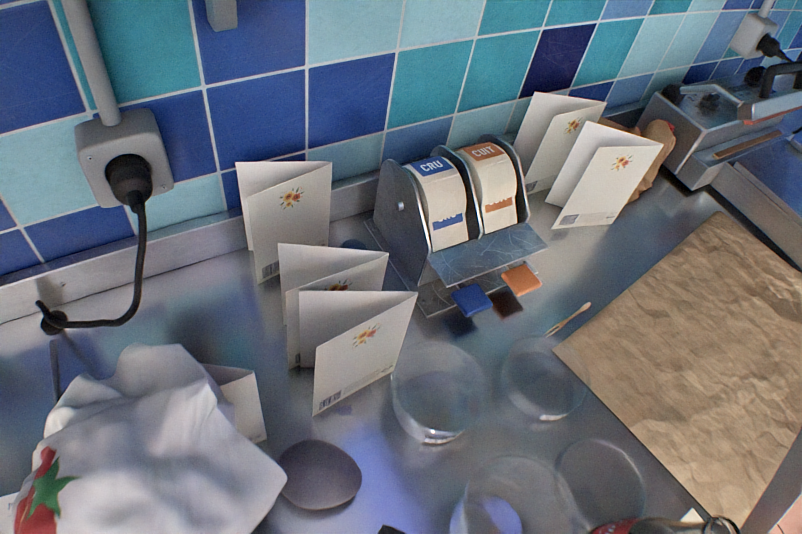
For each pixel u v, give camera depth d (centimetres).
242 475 27.7
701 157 71.7
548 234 66.8
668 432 49.0
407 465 46.1
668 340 56.5
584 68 67.8
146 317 54.7
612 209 66.2
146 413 29.2
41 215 47.3
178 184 52.3
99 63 37.2
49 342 51.8
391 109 57.8
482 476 45.8
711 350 55.8
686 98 74.2
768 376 53.7
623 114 78.3
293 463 40.3
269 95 49.0
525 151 70.5
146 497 24.2
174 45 40.9
